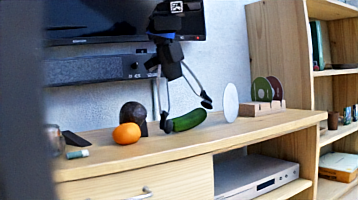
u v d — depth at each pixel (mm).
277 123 832
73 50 956
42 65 102
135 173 612
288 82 1150
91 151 664
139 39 993
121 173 596
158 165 638
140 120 765
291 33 1105
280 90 1023
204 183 700
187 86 1180
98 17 919
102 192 576
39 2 99
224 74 1270
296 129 899
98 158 601
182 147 657
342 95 1628
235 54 1298
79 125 975
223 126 865
